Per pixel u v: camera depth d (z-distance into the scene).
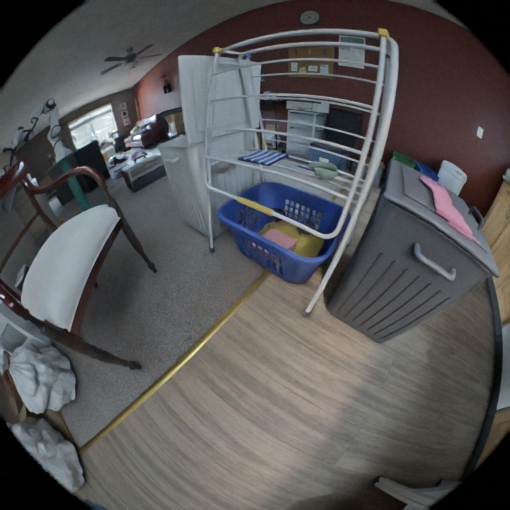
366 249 0.385
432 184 0.315
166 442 0.308
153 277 0.815
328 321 0.657
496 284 0.457
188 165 0.642
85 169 0.354
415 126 1.002
